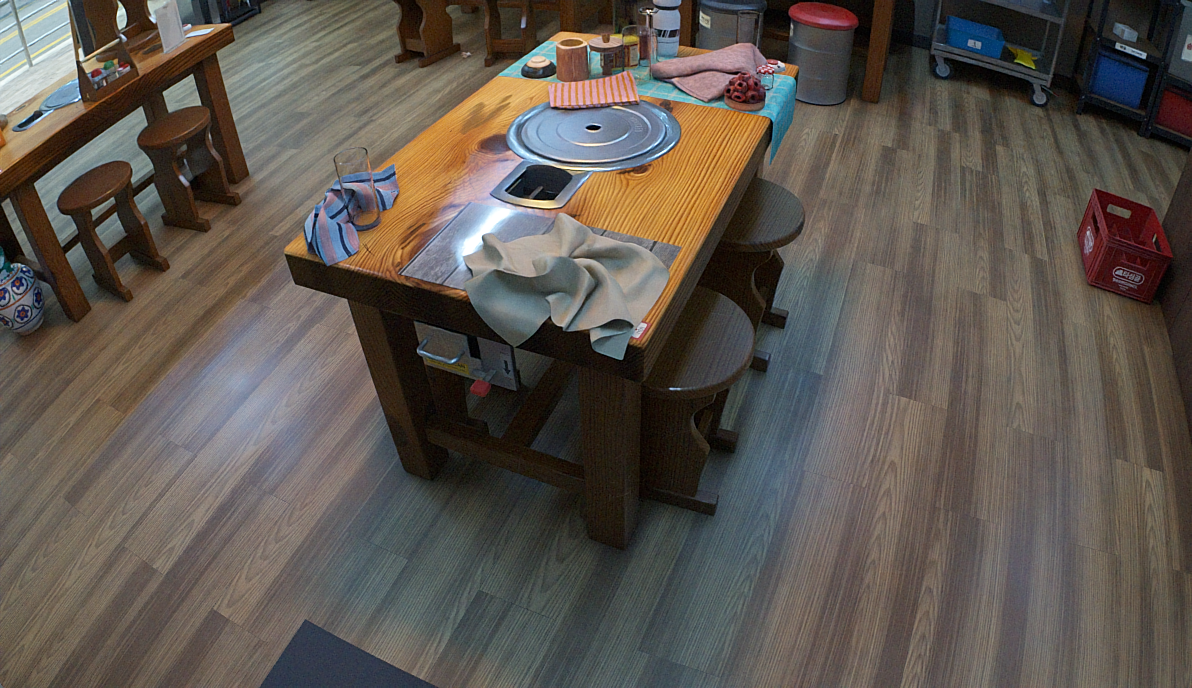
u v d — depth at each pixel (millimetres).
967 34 3453
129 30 2488
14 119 2103
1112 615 1427
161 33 2275
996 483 1741
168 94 3895
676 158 1480
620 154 1485
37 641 1386
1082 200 2773
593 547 1662
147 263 2526
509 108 1674
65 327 2275
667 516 1719
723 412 1947
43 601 1473
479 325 1203
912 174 2853
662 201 1361
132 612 1485
